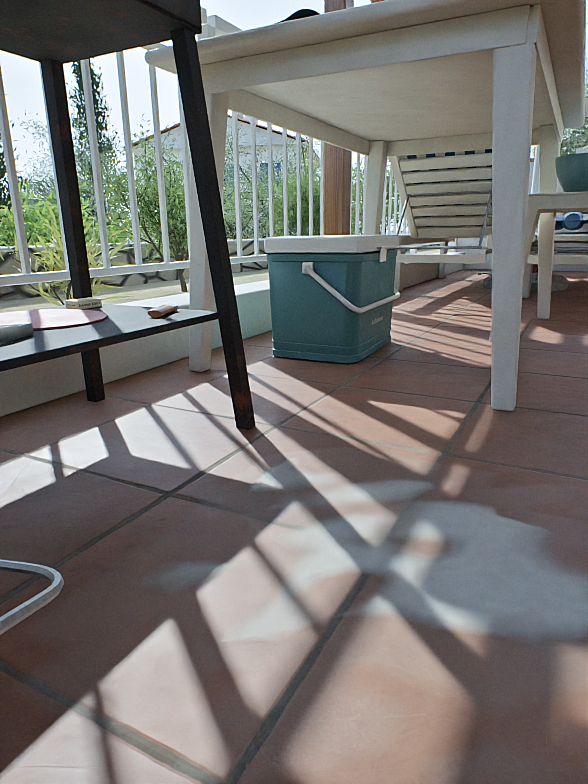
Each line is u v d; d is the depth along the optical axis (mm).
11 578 555
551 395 1141
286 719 390
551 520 651
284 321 1473
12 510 692
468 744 369
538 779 345
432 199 2787
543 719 387
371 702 403
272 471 783
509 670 430
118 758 362
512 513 668
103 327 767
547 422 981
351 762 357
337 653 450
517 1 871
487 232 2892
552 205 1577
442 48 953
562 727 380
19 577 556
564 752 362
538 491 723
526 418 1004
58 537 629
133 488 748
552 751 363
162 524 654
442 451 859
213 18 1581
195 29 777
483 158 2457
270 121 1510
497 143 950
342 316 1394
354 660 442
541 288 2080
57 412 1075
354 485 748
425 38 961
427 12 910
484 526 632
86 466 821
